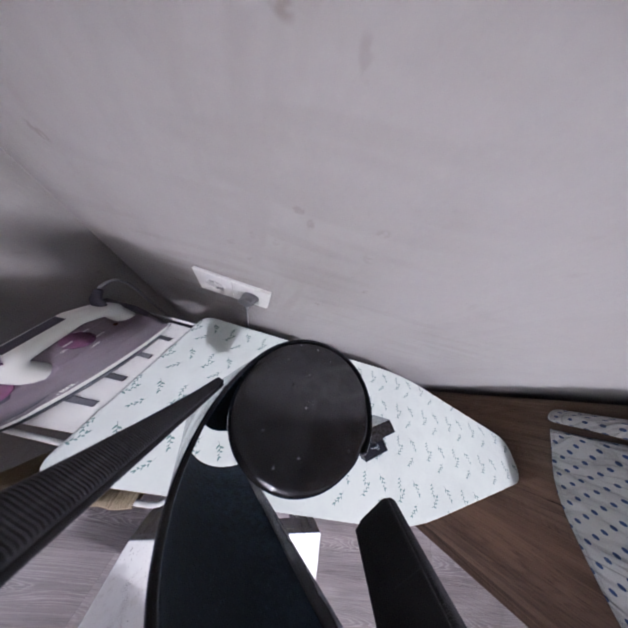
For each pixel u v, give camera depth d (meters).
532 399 0.516
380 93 0.097
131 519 0.643
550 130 0.095
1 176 0.197
